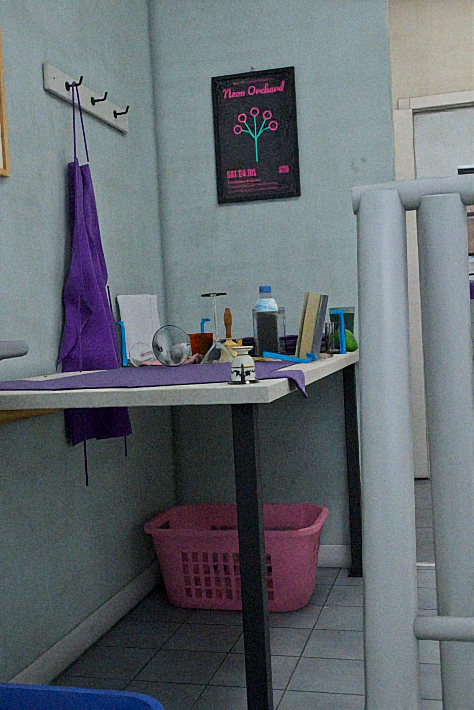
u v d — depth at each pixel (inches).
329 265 116.11
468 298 10.58
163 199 121.96
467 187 10.04
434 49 174.84
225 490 121.88
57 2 92.39
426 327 10.72
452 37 173.77
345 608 100.83
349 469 112.95
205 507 115.53
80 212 91.84
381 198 10.19
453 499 11.18
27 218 83.88
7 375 78.94
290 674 82.66
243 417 56.75
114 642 93.72
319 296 82.94
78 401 58.19
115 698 56.10
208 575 102.11
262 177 117.66
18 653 78.81
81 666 87.44
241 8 117.40
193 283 121.45
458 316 10.48
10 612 77.73
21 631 79.50
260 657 57.36
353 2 113.31
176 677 83.40
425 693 76.92
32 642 81.42
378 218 10.13
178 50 120.14
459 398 10.79
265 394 54.63
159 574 114.97
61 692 57.17
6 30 81.38
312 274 116.80
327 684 79.94
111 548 100.46
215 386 56.14
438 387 10.81
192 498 123.29
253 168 117.93
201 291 121.20
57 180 90.63
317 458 118.03
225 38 118.23
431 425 11.11
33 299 84.40
